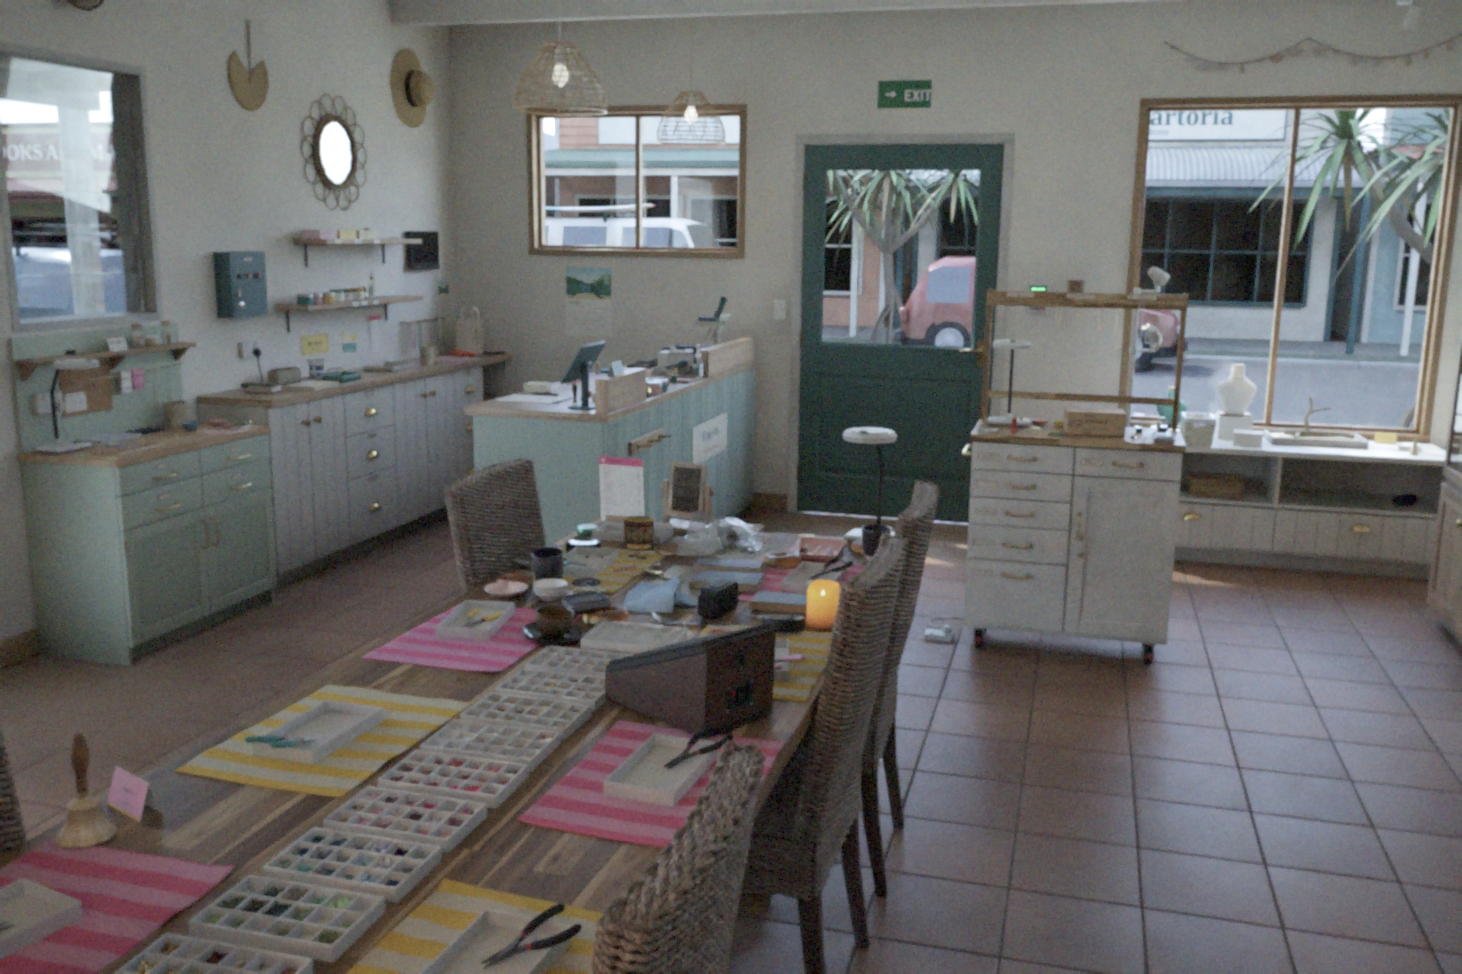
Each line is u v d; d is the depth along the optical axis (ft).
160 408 17.823
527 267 25.545
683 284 24.730
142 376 17.335
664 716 7.619
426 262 24.536
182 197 18.071
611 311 25.231
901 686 15.387
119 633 15.658
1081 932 9.979
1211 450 20.941
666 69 24.042
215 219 18.781
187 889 5.676
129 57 16.915
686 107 23.061
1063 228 22.639
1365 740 13.917
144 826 6.279
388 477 21.628
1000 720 14.346
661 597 10.074
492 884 5.768
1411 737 14.020
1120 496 15.733
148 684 15.101
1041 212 22.690
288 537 18.979
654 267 24.826
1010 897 10.493
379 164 22.977
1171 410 21.973
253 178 19.566
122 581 15.498
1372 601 19.327
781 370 24.517
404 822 6.245
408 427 22.165
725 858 4.615
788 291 24.195
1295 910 10.352
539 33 24.583
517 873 5.870
